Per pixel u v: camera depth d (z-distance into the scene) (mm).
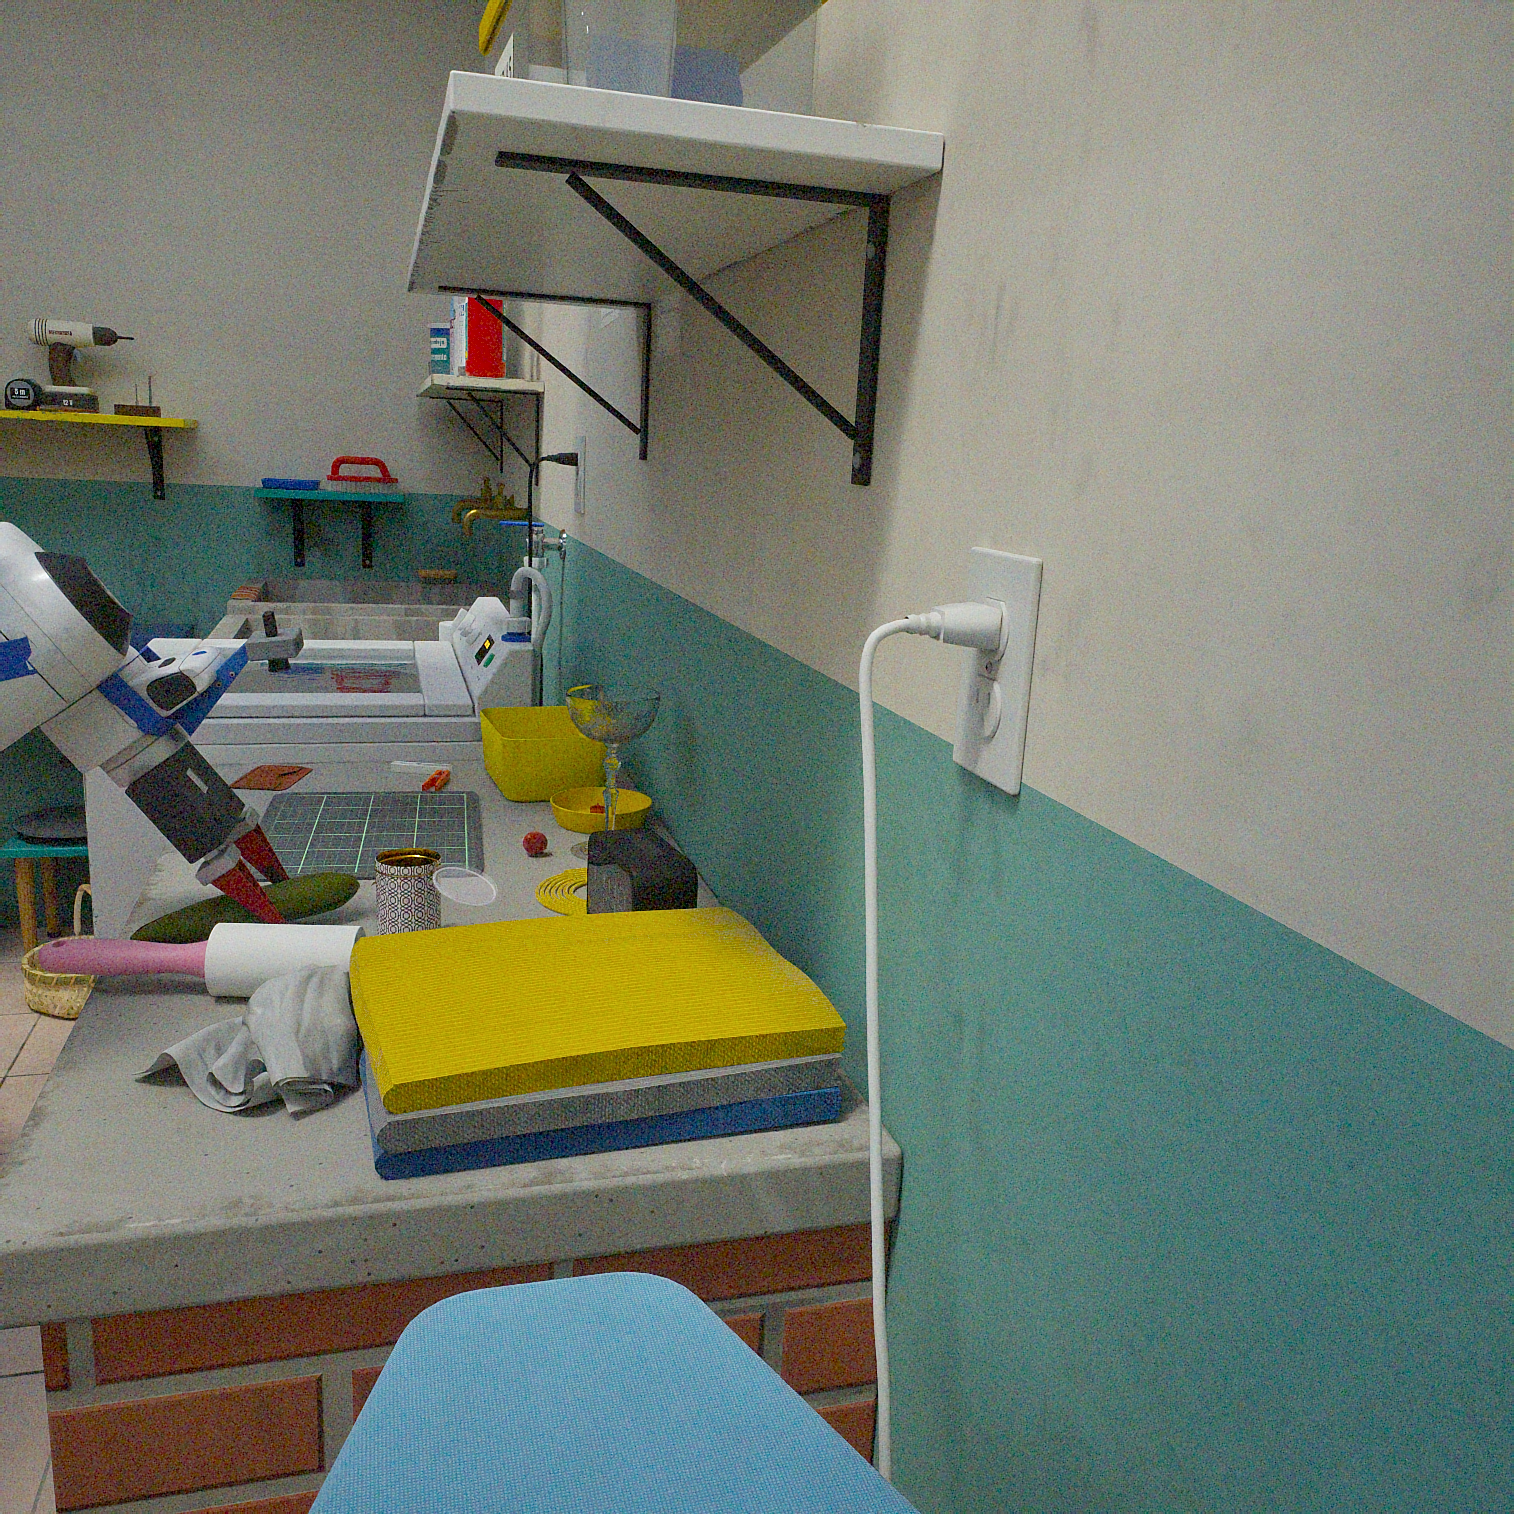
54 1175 705
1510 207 356
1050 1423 615
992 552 647
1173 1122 515
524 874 1230
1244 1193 473
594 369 1835
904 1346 788
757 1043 778
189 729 994
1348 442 417
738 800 1133
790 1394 558
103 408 3031
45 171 2891
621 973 830
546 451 2362
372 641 2183
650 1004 794
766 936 1057
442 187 831
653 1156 755
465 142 699
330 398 3159
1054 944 604
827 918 912
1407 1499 400
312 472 3187
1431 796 386
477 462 3287
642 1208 738
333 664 2114
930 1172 746
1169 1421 521
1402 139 393
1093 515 565
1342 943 423
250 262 3043
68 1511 696
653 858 1014
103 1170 712
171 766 989
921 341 740
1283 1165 452
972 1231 694
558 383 2195
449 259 1174
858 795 849
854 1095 839
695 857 1292
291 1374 713
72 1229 659
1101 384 557
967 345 683
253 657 980
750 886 1101
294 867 1206
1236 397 470
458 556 3329
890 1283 808
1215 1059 488
